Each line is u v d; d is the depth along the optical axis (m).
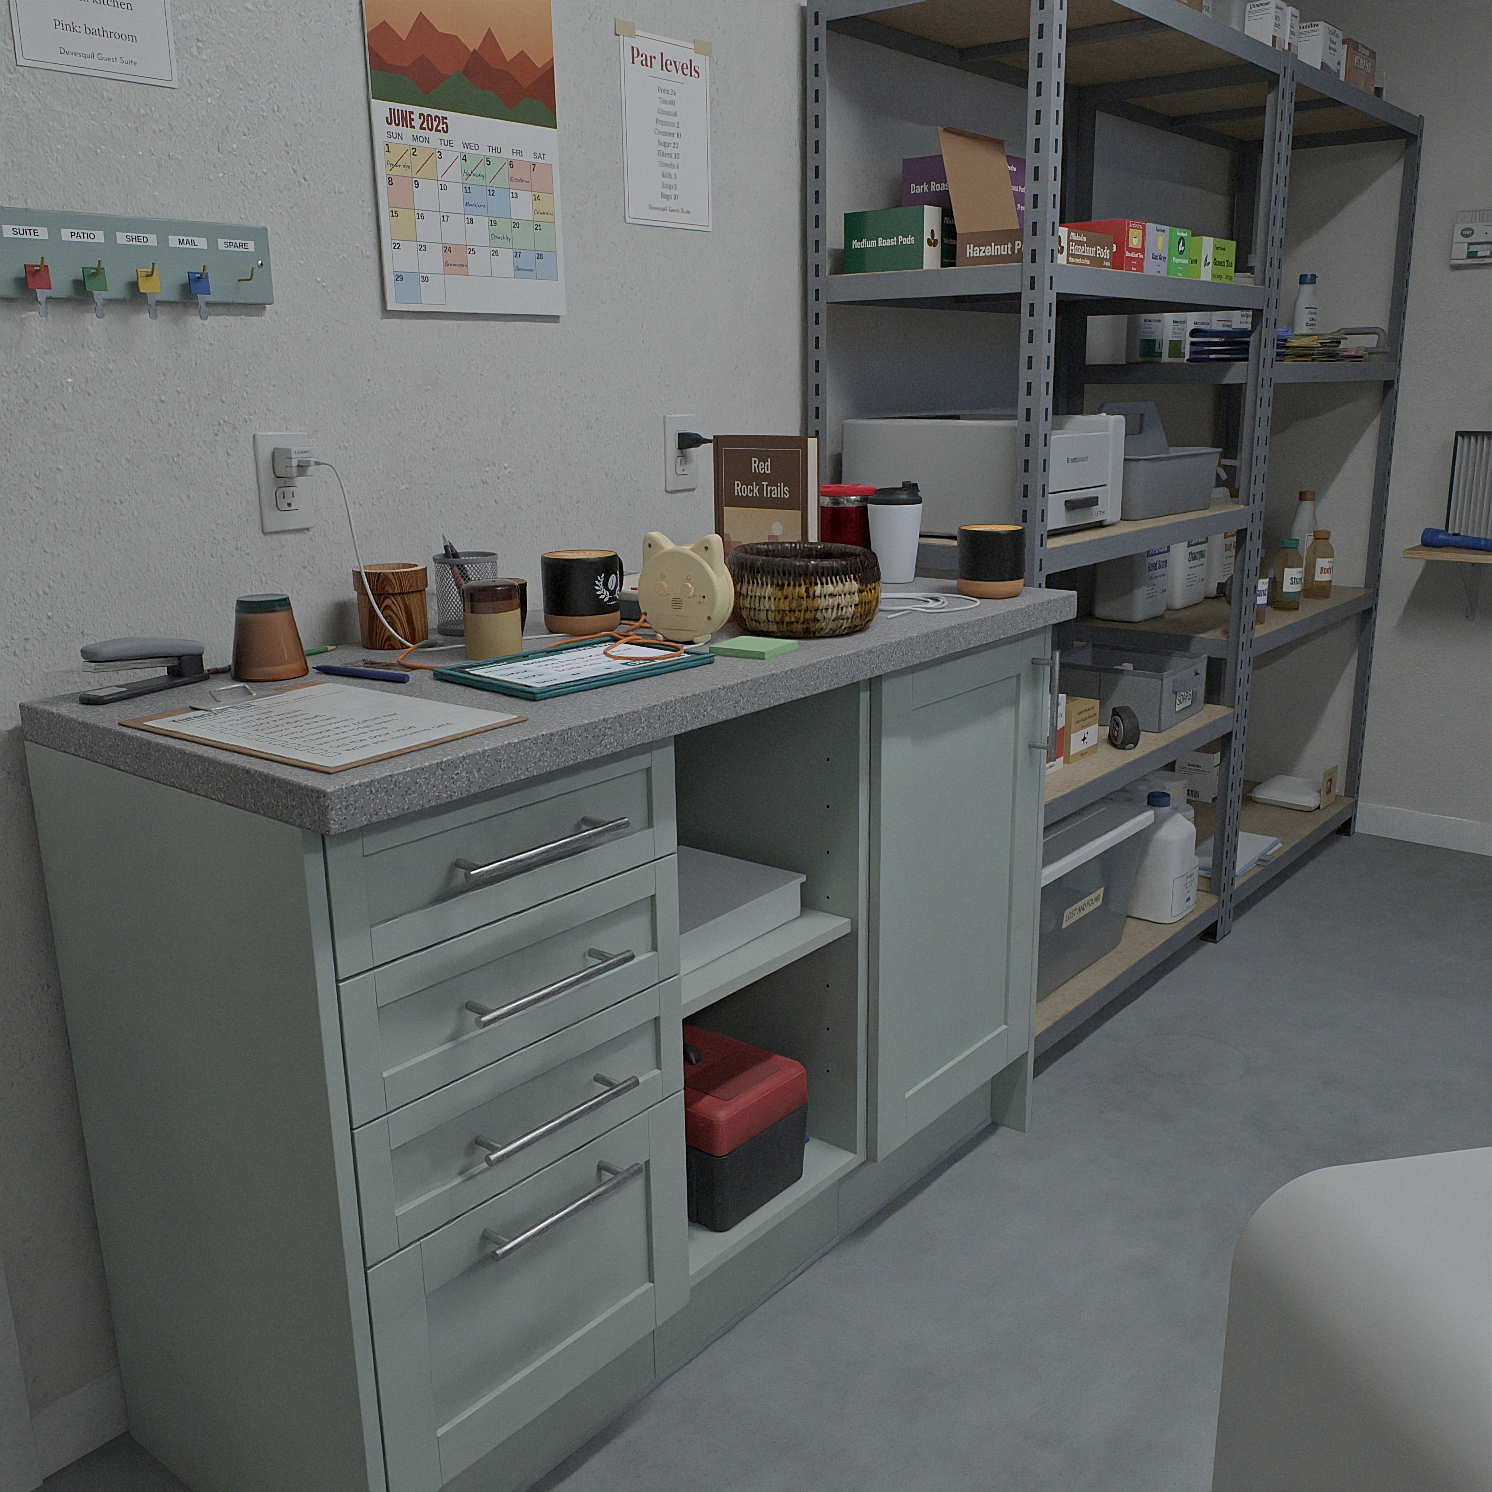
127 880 1.379
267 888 1.213
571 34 1.909
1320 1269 0.570
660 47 2.036
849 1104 1.958
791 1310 1.904
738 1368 1.793
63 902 1.484
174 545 1.583
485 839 1.329
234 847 1.234
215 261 1.552
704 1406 1.727
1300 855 3.664
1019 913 2.199
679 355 2.168
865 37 2.357
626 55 1.989
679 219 2.120
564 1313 1.520
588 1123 1.491
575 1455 1.650
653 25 2.022
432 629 1.845
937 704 1.928
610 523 2.109
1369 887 3.430
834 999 1.935
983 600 2.023
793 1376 1.777
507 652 1.634
